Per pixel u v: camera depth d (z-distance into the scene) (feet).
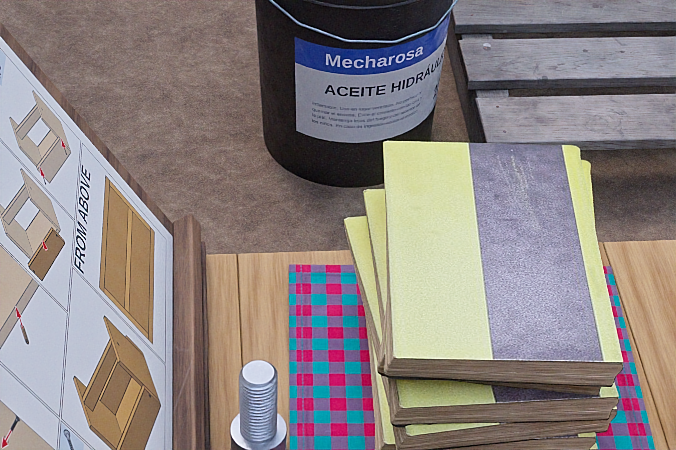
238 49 7.903
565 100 7.000
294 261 2.933
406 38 6.469
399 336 2.230
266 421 2.463
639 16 7.578
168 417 2.478
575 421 2.361
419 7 6.412
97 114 7.428
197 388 2.530
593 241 2.412
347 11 6.316
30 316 2.181
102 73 7.696
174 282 2.738
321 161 6.967
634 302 2.878
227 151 7.239
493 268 2.355
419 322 2.255
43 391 2.123
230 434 2.589
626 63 7.252
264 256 2.941
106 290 2.462
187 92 7.595
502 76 7.129
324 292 2.861
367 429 2.602
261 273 2.903
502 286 2.324
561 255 2.384
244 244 6.731
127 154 7.194
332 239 6.778
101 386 2.298
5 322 2.104
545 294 2.313
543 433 2.367
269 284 2.880
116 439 2.270
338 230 6.826
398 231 2.415
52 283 2.291
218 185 7.041
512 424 2.333
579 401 2.300
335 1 6.287
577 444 2.396
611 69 7.208
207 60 7.816
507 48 7.312
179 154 7.208
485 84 7.123
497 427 2.332
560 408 2.310
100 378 2.307
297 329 2.783
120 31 7.995
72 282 2.357
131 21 8.072
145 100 7.531
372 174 7.024
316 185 7.066
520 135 6.781
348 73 6.558
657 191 7.123
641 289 2.906
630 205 7.036
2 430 1.975
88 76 7.671
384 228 2.584
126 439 2.301
